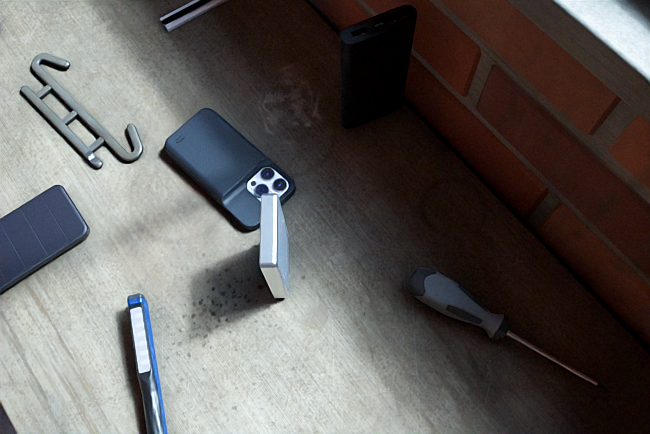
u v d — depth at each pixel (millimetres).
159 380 529
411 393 528
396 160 615
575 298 555
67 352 552
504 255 573
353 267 574
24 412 534
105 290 574
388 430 517
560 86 437
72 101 648
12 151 636
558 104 451
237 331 554
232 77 661
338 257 578
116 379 542
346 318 555
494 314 534
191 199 607
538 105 476
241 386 536
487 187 636
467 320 532
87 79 667
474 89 541
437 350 541
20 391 541
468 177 605
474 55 504
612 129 423
